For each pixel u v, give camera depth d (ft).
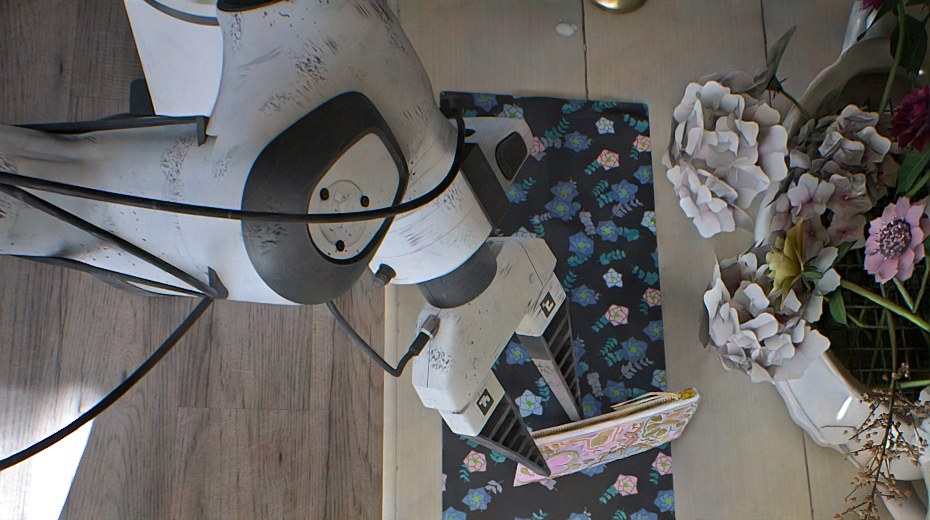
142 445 6.141
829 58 3.874
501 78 3.683
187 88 5.874
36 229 2.120
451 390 2.623
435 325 2.600
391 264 2.462
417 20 3.708
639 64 3.769
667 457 3.353
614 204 3.593
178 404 6.236
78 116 6.686
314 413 6.321
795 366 2.778
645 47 3.792
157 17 5.501
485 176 2.449
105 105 6.731
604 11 3.815
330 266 2.125
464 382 2.645
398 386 3.316
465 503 3.230
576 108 3.683
